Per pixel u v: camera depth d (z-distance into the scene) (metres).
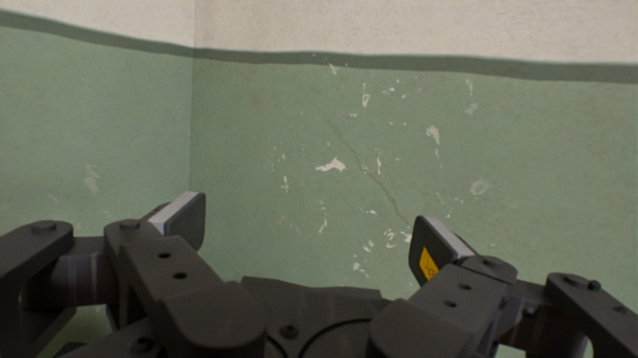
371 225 0.412
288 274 0.490
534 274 0.328
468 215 0.353
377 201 0.404
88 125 0.433
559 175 0.308
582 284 0.087
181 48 0.517
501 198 0.335
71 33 0.398
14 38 0.357
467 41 0.333
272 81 0.462
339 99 0.413
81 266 0.088
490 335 0.075
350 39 0.396
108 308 0.093
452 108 0.348
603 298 0.084
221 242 0.557
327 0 0.404
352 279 0.435
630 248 0.289
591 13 0.282
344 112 0.411
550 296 0.090
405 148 0.378
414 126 0.370
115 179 0.476
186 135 0.556
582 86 0.291
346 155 0.417
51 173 0.411
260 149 0.488
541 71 0.305
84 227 0.455
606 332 0.071
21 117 0.376
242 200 0.520
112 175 0.471
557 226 0.314
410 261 0.141
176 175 0.556
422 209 0.377
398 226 0.394
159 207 0.126
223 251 0.557
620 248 0.292
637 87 0.274
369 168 0.404
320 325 0.064
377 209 0.405
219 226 0.554
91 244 0.094
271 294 0.072
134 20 0.452
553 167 0.309
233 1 0.479
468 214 0.353
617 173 0.287
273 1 0.444
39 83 0.383
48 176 0.409
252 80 0.480
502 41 0.318
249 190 0.509
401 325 0.053
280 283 0.079
